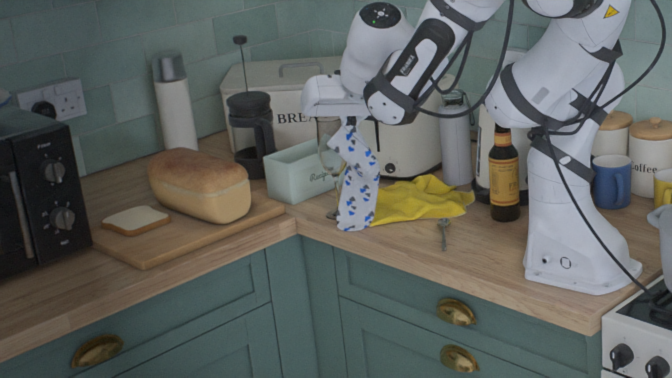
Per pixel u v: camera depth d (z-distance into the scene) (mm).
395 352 2224
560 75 1733
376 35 1791
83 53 2439
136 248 2051
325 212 2236
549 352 1929
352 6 2849
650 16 2261
